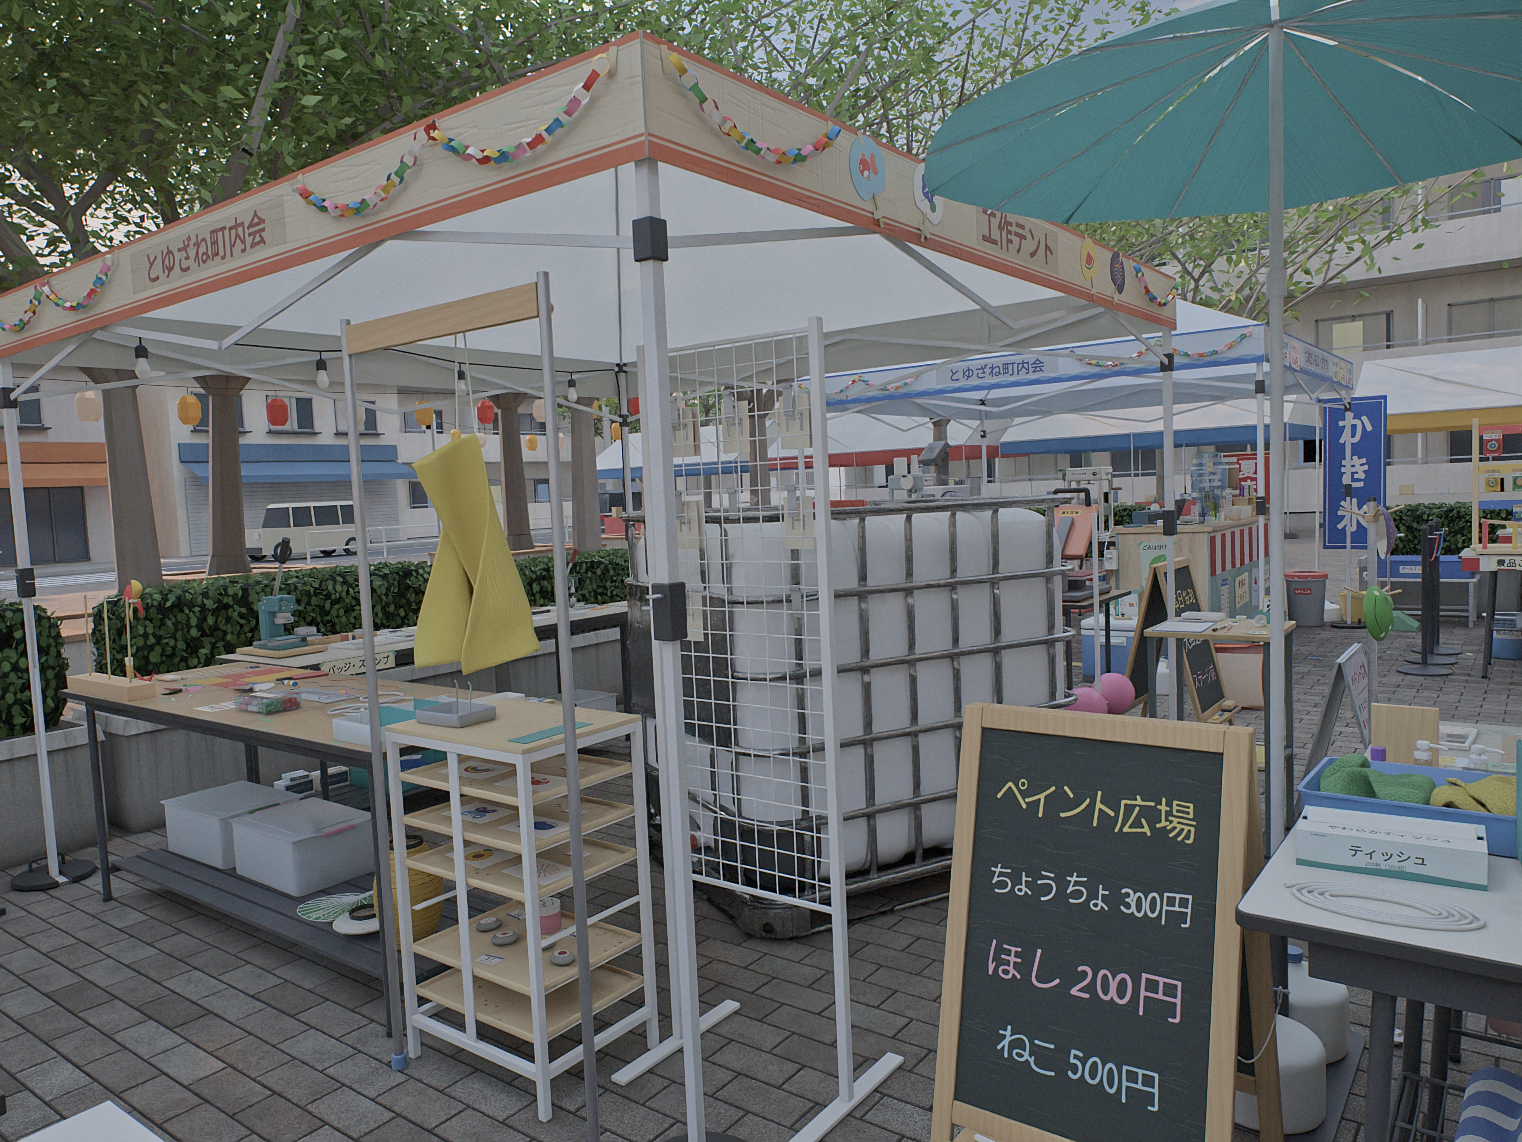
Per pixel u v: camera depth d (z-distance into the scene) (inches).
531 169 74.27
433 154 80.64
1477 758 66.50
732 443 85.92
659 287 69.60
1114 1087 62.39
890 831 120.67
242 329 102.31
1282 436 80.84
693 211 171.78
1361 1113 79.43
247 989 108.58
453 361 194.89
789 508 82.07
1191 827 62.12
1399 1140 59.44
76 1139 36.56
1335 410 328.16
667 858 92.56
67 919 130.03
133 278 112.68
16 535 141.06
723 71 73.76
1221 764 61.69
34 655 142.59
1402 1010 94.10
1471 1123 56.94
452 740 85.91
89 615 378.18
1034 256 117.89
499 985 93.57
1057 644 131.76
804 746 113.40
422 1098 87.19
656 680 91.50
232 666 148.78
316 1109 86.27
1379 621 124.29
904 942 112.67
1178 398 341.43
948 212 101.17
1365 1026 91.85
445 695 118.43
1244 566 281.38
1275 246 79.69
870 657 118.27
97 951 119.93
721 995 102.63
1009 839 68.61
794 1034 94.68
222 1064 93.99
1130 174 99.11
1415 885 53.17
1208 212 104.58
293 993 107.24
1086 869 65.37
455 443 81.85
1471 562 231.66
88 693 130.54
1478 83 81.90
